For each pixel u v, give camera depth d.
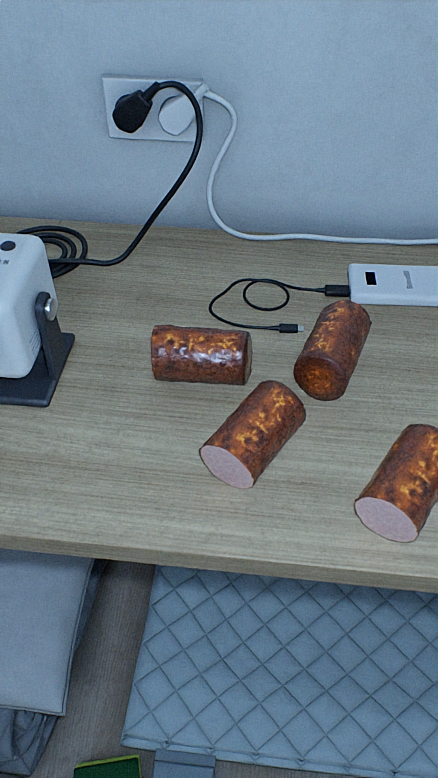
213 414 0.679
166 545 0.575
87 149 0.861
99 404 0.689
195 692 1.110
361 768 1.058
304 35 0.732
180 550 0.572
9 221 0.928
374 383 0.708
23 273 0.619
